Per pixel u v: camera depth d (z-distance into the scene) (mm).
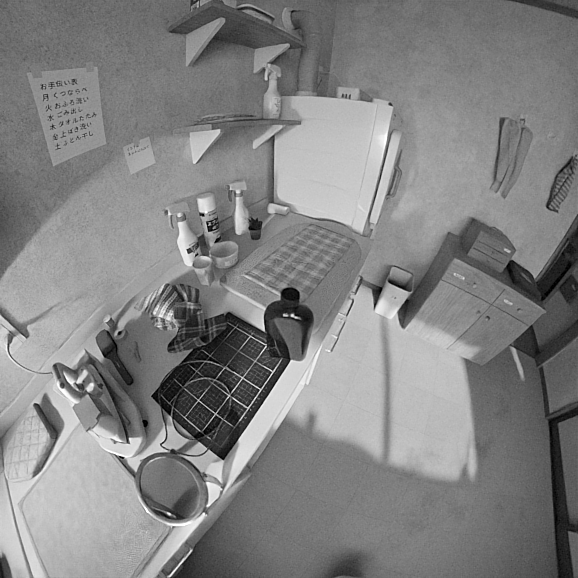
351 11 511
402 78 742
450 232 1193
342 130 664
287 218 963
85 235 354
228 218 836
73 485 144
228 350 469
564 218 589
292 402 1071
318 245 760
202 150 519
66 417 248
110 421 239
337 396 1177
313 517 652
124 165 374
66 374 242
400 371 1304
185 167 554
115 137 308
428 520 550
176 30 213
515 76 348
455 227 1164
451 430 964
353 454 920
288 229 837
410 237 1399
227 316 540
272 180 1008
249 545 498
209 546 453
